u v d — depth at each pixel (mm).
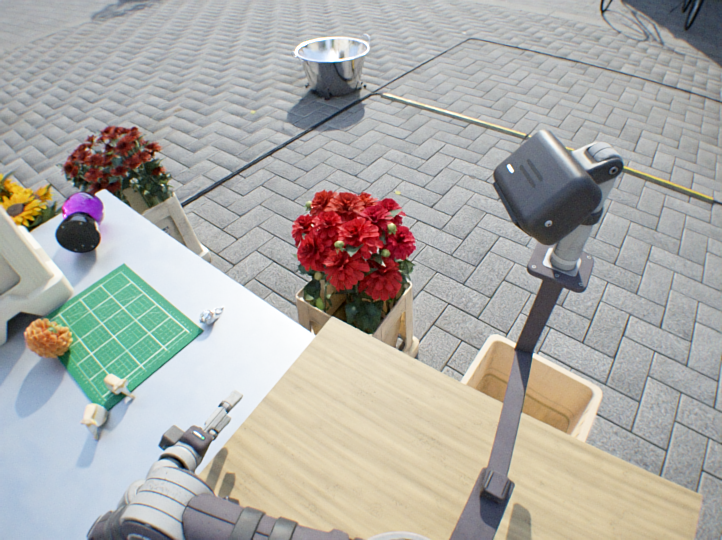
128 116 2672
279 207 1888
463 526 412
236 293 836
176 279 868
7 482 553
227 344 747
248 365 714
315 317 1064
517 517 518
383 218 890
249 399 668
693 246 1625
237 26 4166
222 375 701
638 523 496
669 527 486
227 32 4020
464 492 546
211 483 561
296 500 545
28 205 1029
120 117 2669
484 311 1427
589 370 1242
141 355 728
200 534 265
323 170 2103
